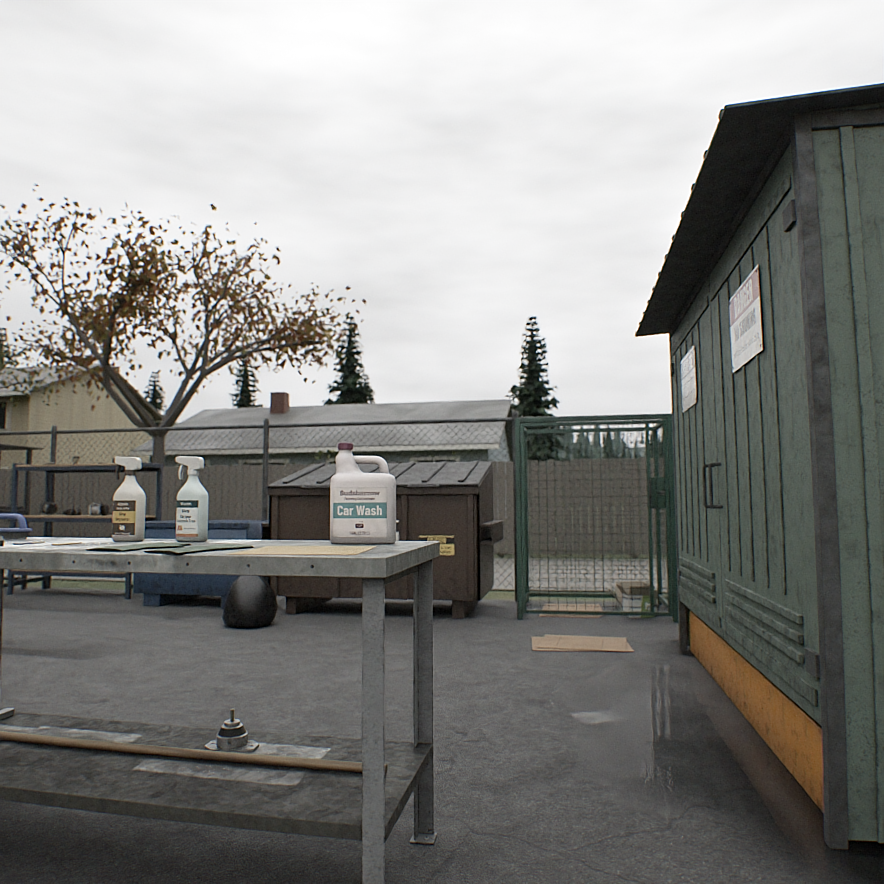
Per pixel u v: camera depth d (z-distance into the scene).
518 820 2.045
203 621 5.576
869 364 1.912
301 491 5.946
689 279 3.560
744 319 2.649
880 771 1.814
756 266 2.458
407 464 6.681
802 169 1.992
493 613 5.969
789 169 2.085
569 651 4.412
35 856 1.798
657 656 4.234
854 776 1.835
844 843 1.812
